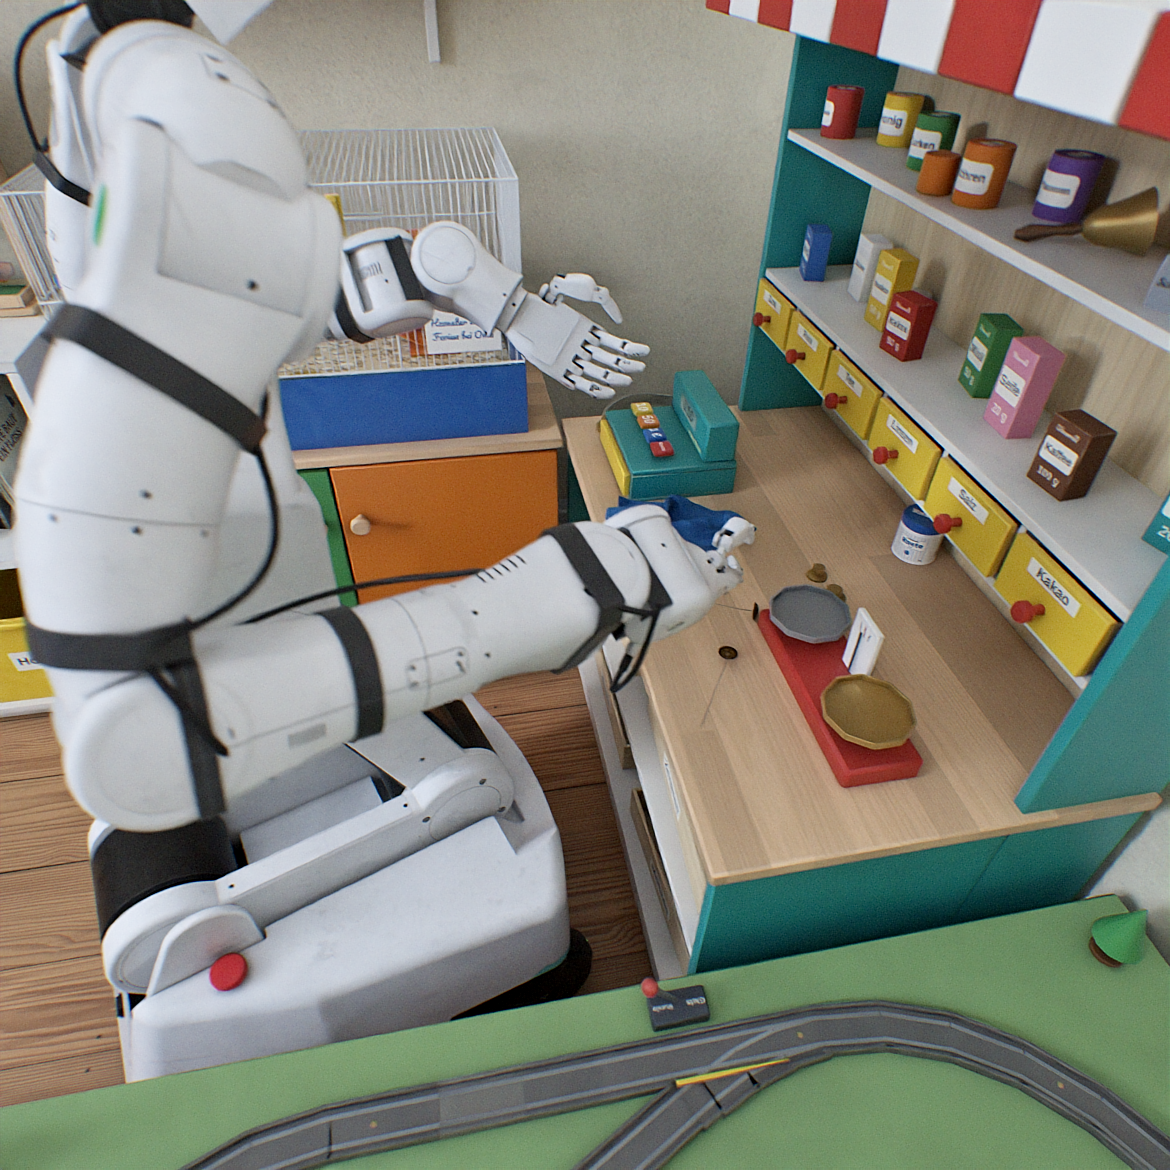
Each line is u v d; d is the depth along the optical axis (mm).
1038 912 897
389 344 1570
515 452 1392
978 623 1034
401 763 984
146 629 387
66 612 373
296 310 404
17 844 1440
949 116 948
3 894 1366
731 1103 741
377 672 471
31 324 1297
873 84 1155
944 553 1149
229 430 396
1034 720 908
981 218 826
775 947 910
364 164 1413
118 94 401
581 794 1544
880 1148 720
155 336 363
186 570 397
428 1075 759
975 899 930
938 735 889
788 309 1212
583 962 1170
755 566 1118
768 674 957
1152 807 837
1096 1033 799
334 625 473
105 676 385
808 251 1235
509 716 1692
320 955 925
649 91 1475
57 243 757
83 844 1442
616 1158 706
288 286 395
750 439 1394
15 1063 1166
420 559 1494
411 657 487
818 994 823
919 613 1047
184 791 412
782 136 1183
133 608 381
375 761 956
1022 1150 721
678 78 1471
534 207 1568
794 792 827
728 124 1537
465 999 999
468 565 1525
